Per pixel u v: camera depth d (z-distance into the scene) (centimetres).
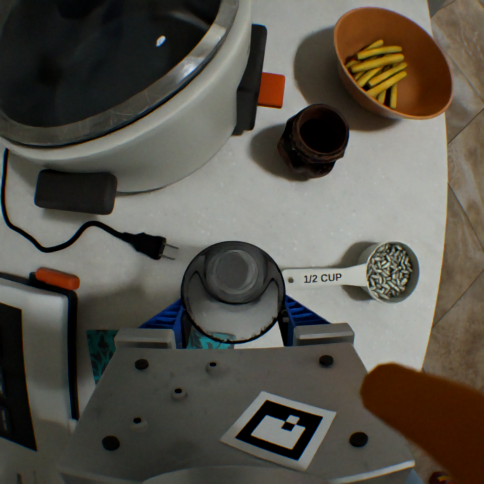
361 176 35.0
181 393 10.9
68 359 31.3
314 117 28.9
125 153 19.3
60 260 34.7
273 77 29.2
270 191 34.9
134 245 33.3
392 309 35.0
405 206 35.1
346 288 35.0
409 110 33.0
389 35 31.4
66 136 16.5
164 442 8.7
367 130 35.1
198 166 30.6
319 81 35.0
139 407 10.3
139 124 18.0
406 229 35.1
